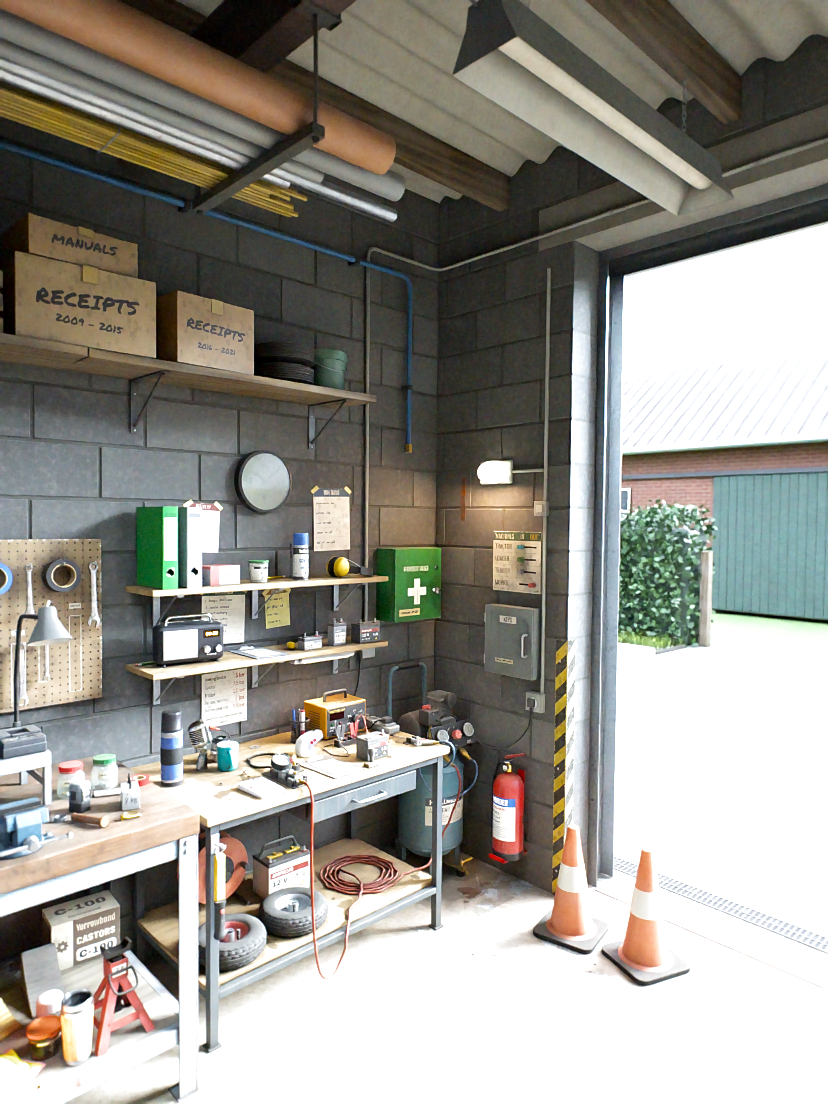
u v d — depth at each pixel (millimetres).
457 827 3503
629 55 2602
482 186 3369
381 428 3630
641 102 2180
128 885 2813
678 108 2894
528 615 3385
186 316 2588
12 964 2389
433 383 3868
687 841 3984
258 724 3192
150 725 2859
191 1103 2163
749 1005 2627
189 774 2724
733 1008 2610
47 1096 1916
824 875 3613
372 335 3569
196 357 2623
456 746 3459
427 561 3680
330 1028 2487
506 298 3539
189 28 2369
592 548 3433
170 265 2850
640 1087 2240
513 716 3553
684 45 2396
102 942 2517
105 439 2699
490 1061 2342
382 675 3684
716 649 10085
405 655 3790
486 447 3649
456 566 3812
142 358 2485
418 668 3858
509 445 3542
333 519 3435
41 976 2314
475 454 3703
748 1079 2277
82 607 2638
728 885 3504
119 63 1682
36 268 2258
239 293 3061
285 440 3241
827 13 2374
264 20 2050
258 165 2054
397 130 3000
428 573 3688
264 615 3195
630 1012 2583
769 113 2646
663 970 2791
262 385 2836
